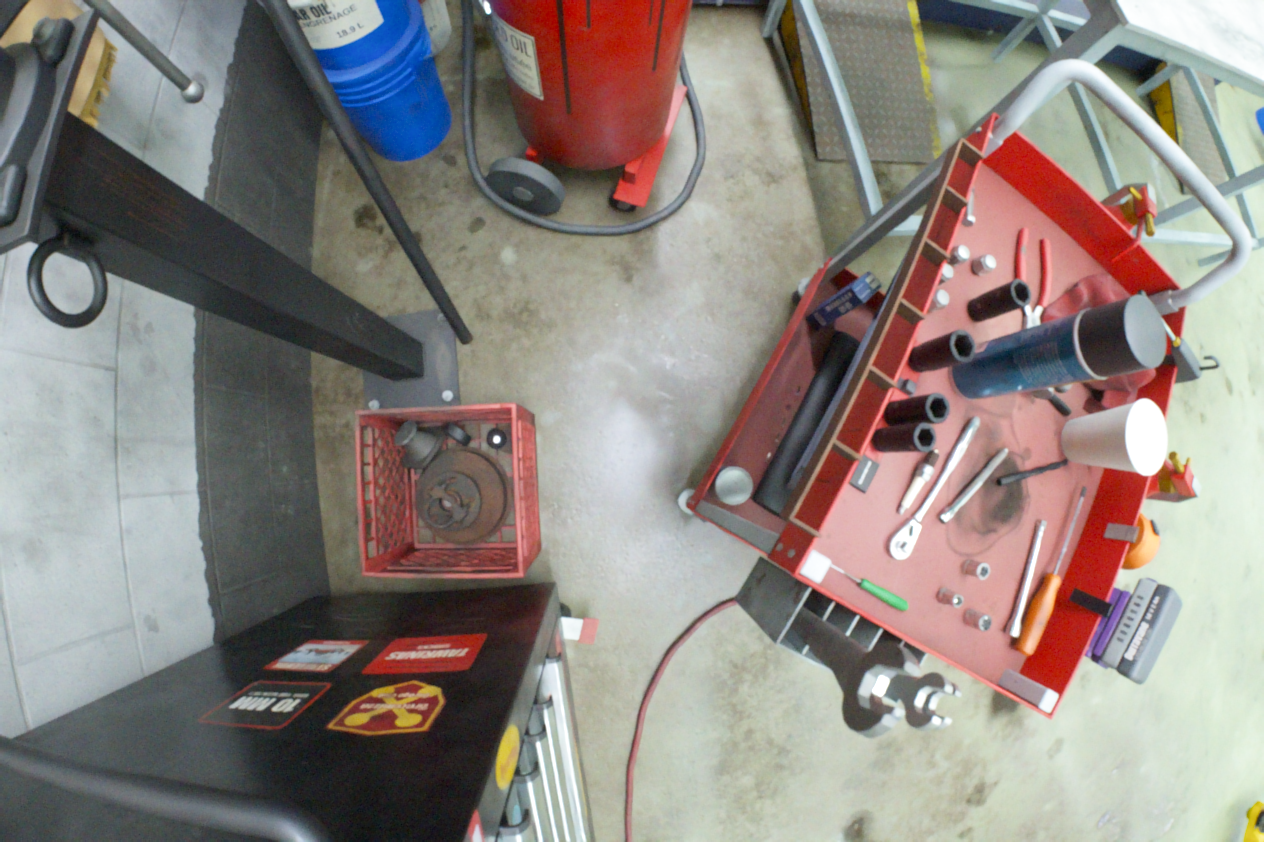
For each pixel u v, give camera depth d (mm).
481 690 504
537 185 1071
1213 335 1263
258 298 538
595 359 1197
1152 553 402
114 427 562
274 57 977
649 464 1176
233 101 840
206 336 790
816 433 967
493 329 1200
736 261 1229
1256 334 1275
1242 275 1301
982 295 492
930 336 514
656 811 1087
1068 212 506
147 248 357
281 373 1042
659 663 1129
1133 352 276
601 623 1136
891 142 1257
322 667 572
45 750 202
